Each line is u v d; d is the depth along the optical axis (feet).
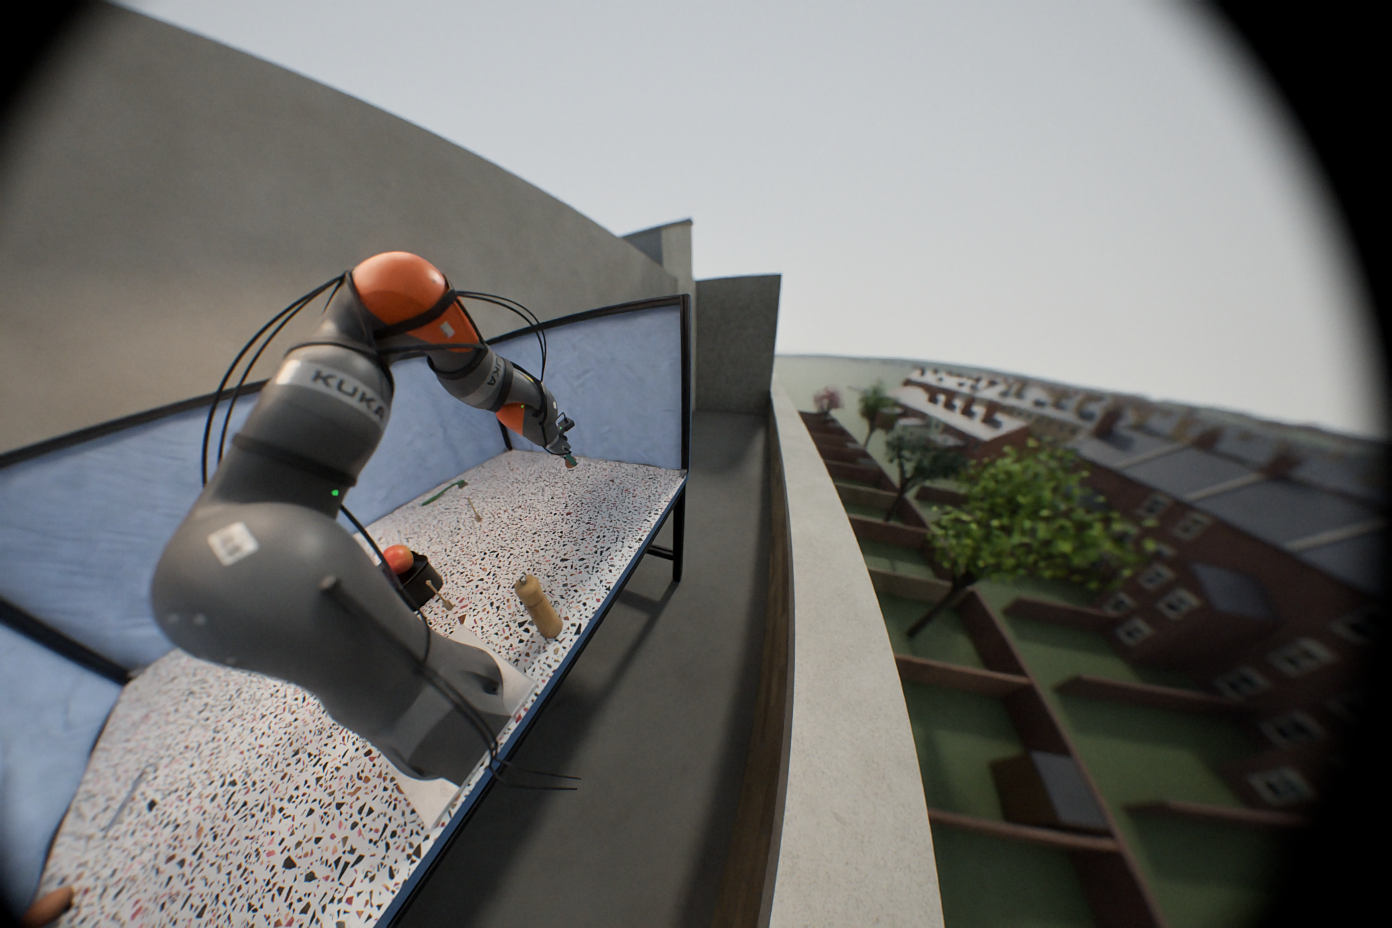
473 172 2.936
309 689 0.452
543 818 1.902
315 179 1.410
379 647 0.634
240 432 0.439
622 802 2.061
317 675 0.453
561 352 3.519
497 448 4.999
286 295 1.655
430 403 3.563
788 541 3.224
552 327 3.276
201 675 0.926
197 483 1.233
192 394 1.153
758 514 6.543
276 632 0.367
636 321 2.848
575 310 6.457
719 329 14.123
